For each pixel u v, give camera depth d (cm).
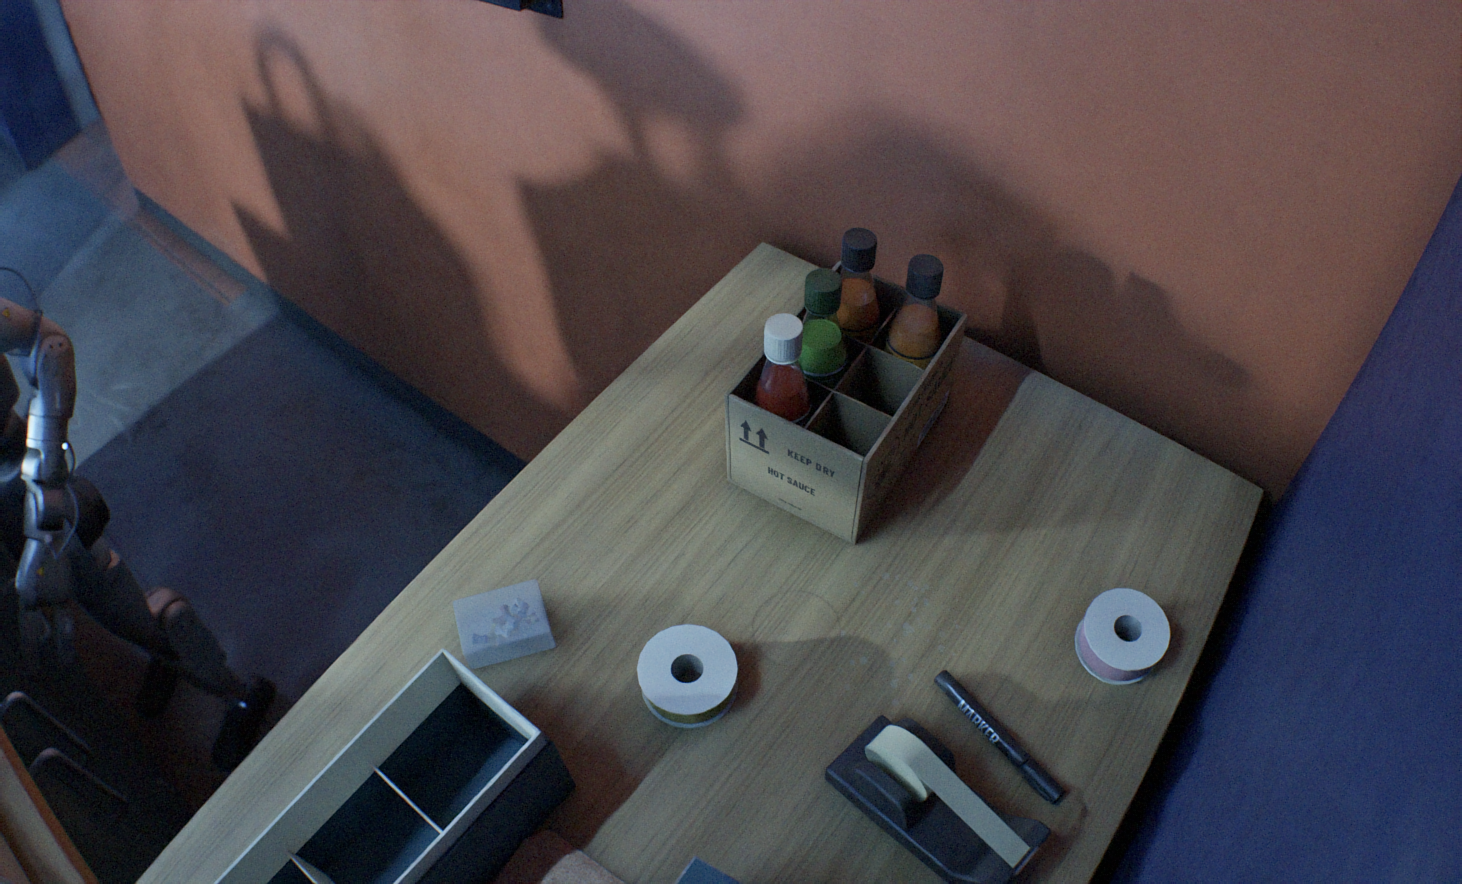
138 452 201.1
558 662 71.9
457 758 66.2
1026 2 68.4
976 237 87.8
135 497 192.8
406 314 178.1
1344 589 45.9
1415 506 39.2
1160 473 83.5
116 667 165.4
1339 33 54.0
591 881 60.3
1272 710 48.3
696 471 83.4
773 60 87.4
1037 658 72.4
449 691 63.4
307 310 214.8
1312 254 67.0
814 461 73.8
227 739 155.1
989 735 67.5
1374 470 51.0
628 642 73.2
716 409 87.7
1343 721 35.1
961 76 76.8
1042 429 86.6
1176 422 87.3
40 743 82.3
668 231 114.3
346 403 211.1
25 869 55.7
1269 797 39.7
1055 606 75.2
